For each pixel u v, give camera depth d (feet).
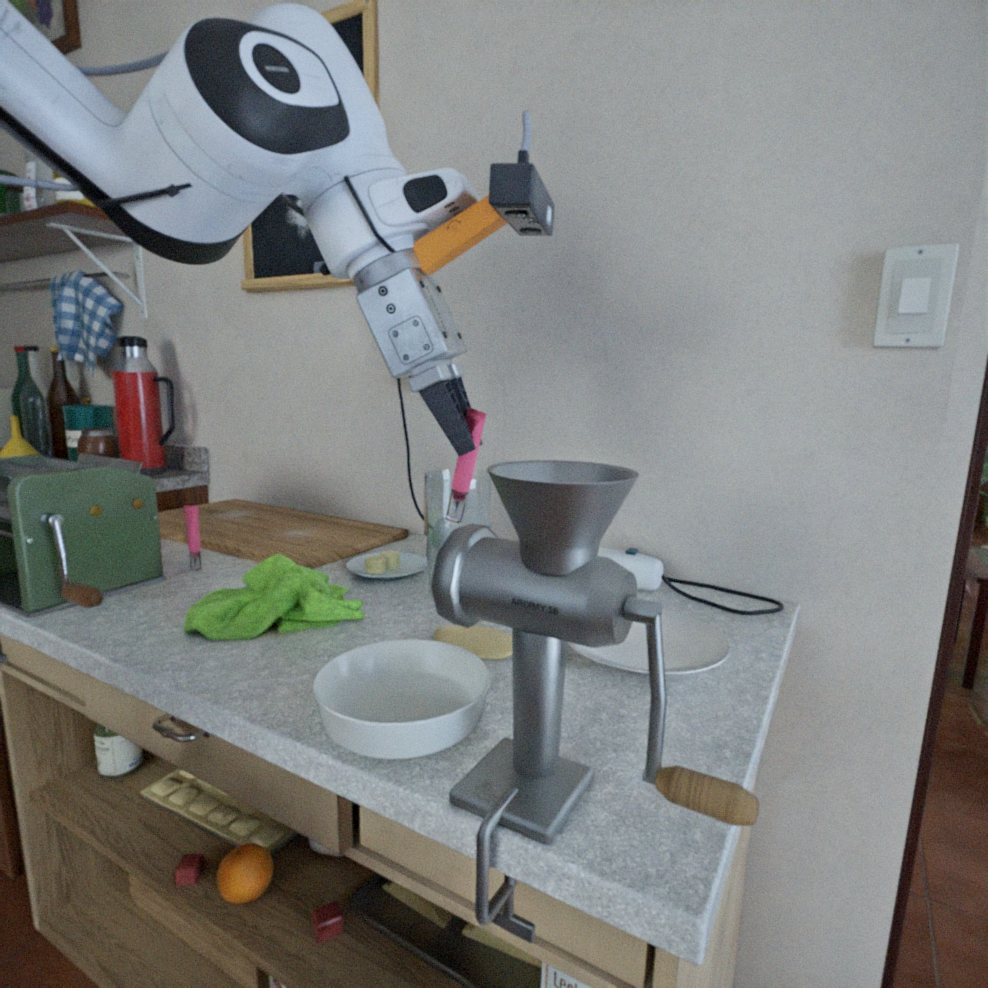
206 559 3.247
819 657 2.792
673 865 1.265
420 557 3.208
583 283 3.072
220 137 1.233
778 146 2.560
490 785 1.441
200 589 2.801
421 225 1.554
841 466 2.628
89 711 2.780
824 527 2.698
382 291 1.548
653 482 3.052
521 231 1.645
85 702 2.786
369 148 1.498
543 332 3.222
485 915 1.346
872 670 2.692
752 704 1.903
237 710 1.809
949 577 2.497
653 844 1.321
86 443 4.651
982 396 2.373
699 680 2.048
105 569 2.667
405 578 3.010
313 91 1.316
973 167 2.262
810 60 2.459
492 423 3.465
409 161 3.469
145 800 3.523
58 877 3.768
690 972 1.745
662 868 1.257
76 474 2.524
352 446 4.028
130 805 3.480
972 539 14.744
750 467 2.813
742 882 3.014
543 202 1.501
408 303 1.544
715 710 1.864
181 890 2.919
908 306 2.361
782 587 2.825
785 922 3.066
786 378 2.681
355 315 3.842
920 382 2.443
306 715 1.790
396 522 3.939
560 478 1.501
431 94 3.333
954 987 3.756
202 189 1.339
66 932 3.644
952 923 4.202
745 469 2.825
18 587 2.713
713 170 2.697
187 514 3.012
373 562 2.996
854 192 2.454
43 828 3.662
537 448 3.347
